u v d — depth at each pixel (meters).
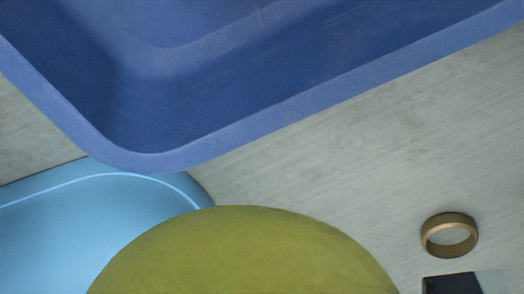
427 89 0.424
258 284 0.211
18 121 0.435
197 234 0.221
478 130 0.438
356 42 0.377
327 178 0.456
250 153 0.446
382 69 0.371
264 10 0.396
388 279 0.228
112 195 0.433
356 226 0.474
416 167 0.451
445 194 0.462
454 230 0.476
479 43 0.410
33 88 0.377
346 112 0.432
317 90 0.377
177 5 0.395
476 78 0.421
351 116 0.433
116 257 0.232
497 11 0.355
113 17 0.398
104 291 0.224
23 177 0.455
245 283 0.211
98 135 0.391
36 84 0.375
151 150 0.398
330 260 0.219
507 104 0.429
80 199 0.435
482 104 0.429
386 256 0.487
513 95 0.426
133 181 0.438
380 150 0.445
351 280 0.218
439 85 0.423
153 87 0.410
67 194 0.440
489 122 0.435
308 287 0.213
